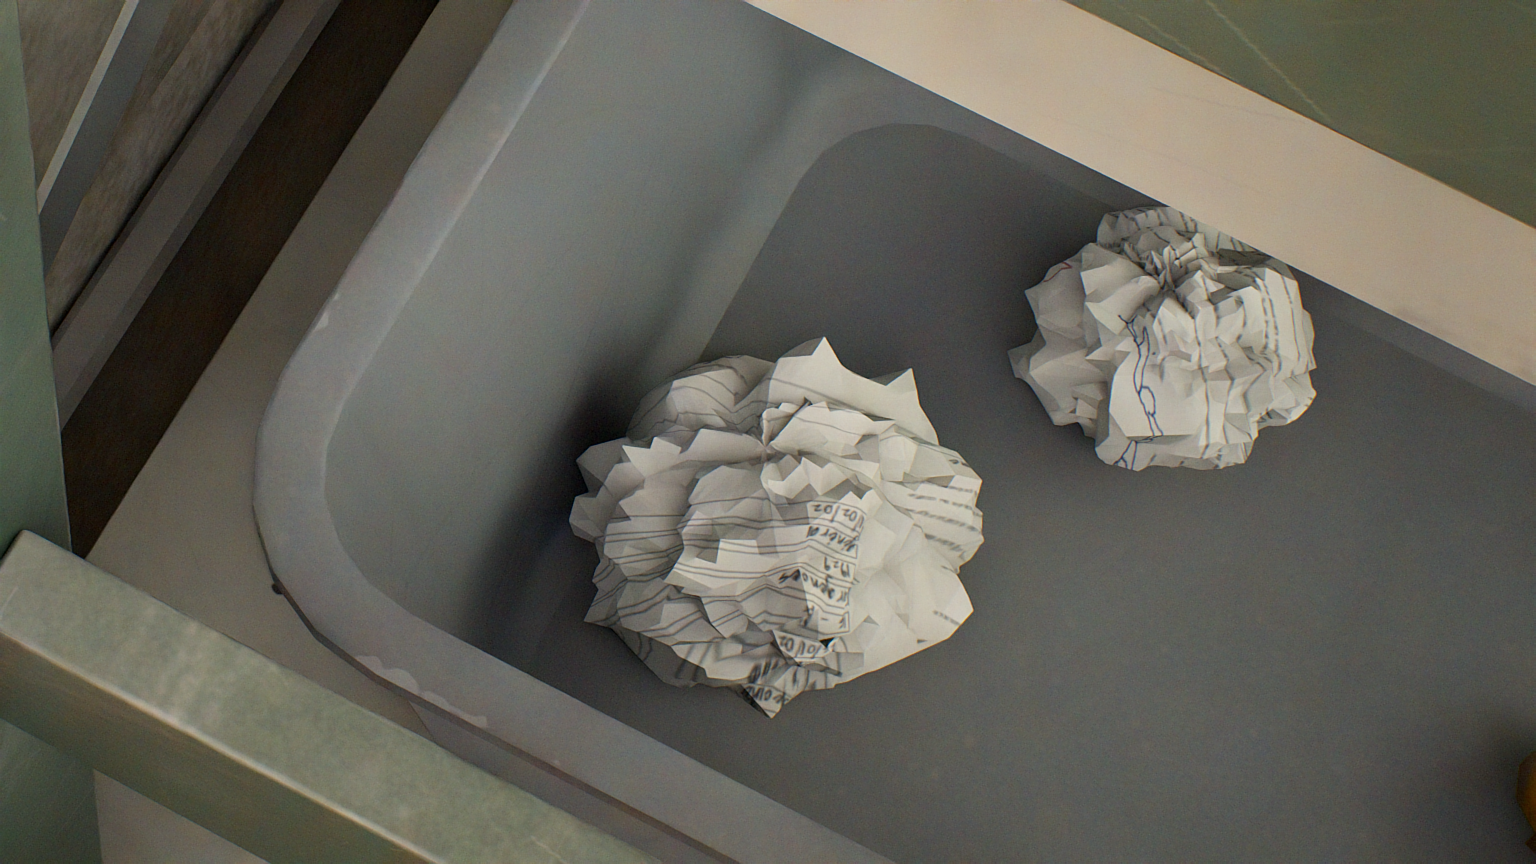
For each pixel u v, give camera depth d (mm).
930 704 562
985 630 568
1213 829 554
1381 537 577
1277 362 553
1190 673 566
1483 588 574
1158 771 558
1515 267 241
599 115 516
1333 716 563
